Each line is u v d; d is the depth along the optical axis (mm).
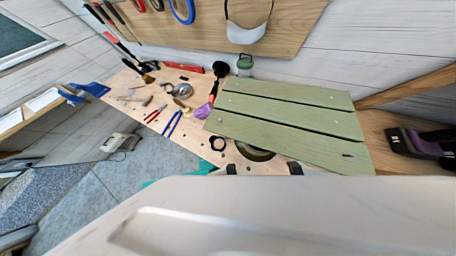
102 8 539
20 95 715
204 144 423
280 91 262
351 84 395
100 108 1115
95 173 1276
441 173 306
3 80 652
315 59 368
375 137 381
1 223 1123
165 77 738
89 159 1194
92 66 956
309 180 52
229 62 561
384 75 326
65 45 796
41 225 1057
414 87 293
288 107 233
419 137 313
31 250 959
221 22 372
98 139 1200
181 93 601
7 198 1266
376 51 286
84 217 1041
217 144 415
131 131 1517
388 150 354
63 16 747
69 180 1277
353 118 200
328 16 265
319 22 281
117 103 654
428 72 280
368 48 287
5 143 730
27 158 824
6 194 1296
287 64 430
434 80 263
